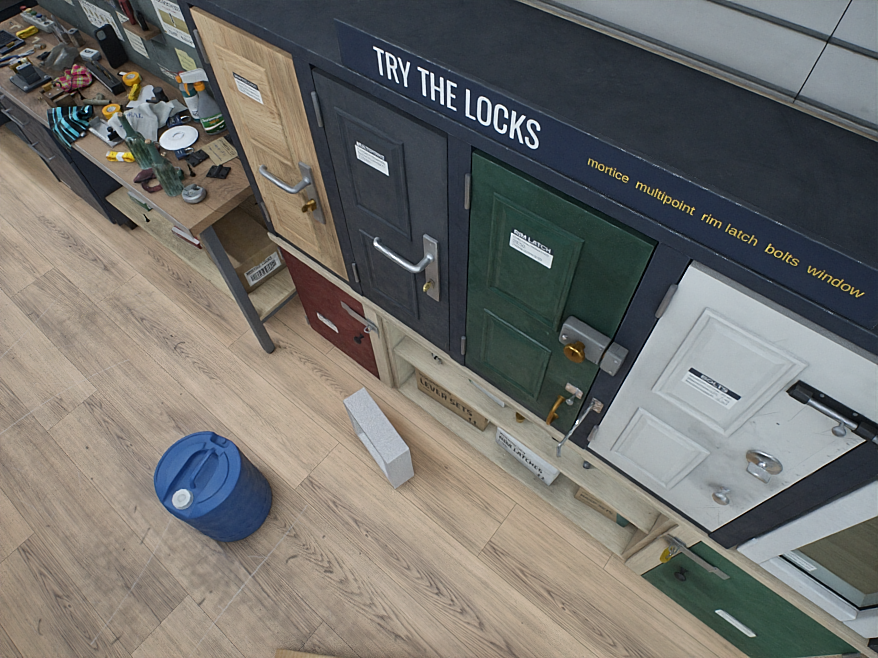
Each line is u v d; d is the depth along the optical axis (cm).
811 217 78.3
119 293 263.6
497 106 83.2
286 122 129.2
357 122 109.6
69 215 292.4
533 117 80.1
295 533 202.5
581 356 105.0
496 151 89.4
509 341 130.2
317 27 107.6
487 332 135.0
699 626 183.3
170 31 178.7
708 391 95.8
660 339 95.5
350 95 105.8
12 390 236.6
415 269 124.1
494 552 197.6
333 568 195.8
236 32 116.7
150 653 182.3
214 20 119.4
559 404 132.5
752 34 89.5
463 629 184.6
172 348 246.4
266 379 237.0
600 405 123.1
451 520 203.9
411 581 193.0
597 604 187.7
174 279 267.4
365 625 185.8
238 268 217.2
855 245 75.3
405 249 133.6
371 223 135.9
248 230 226.5
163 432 224.9
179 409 230.2
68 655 182.2
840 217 78.2
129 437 223.9
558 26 106.0
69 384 237.6
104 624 187.2
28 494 211.9
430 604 188.9
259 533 202.7
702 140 87.5
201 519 173.4
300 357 242.5
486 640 182.7
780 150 85.9
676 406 104.8
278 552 199.0
